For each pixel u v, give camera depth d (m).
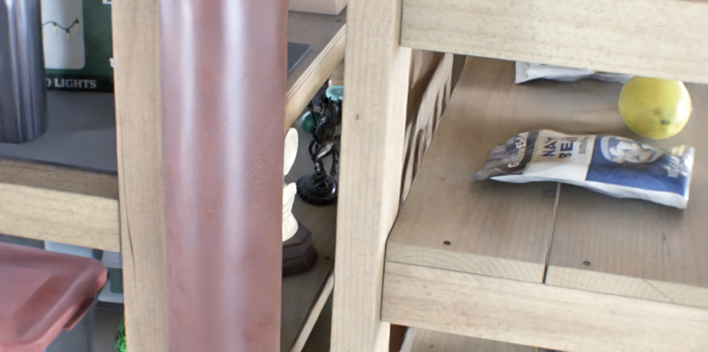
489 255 0.965
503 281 0.969
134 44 0.914
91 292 1.300
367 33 0.876
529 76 1.365
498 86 1.352
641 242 1.000
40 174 1.020
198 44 0.753
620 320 0.959
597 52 0.868
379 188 0.930
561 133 1.138
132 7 0.900
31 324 1.221
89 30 1.170
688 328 0.948
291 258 1.593
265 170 0.807
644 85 1.190
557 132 1.139
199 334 0.852
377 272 0.965
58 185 1.001
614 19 0.854
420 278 0.986
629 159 1.063
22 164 1.038
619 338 0.967
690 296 0.936
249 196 0.806
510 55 0.884
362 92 0.898
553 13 0.863
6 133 1.063
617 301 0.952
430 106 2.457
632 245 0.994
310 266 1.620
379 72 0.887
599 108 1.302
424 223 1.014
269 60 0.773
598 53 0.868
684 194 1.020
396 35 0.886
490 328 0.991
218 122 0.775
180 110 0.780
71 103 1.170
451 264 0.974
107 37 1.173
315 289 1.564
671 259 0.973
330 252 1.663
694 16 0.839
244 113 0.777
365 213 0.942
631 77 1.224
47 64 1.186
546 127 1.240
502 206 1.053
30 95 1.059
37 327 1.211
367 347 0.997
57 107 1.158
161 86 0.794
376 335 1.010
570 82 1.379
